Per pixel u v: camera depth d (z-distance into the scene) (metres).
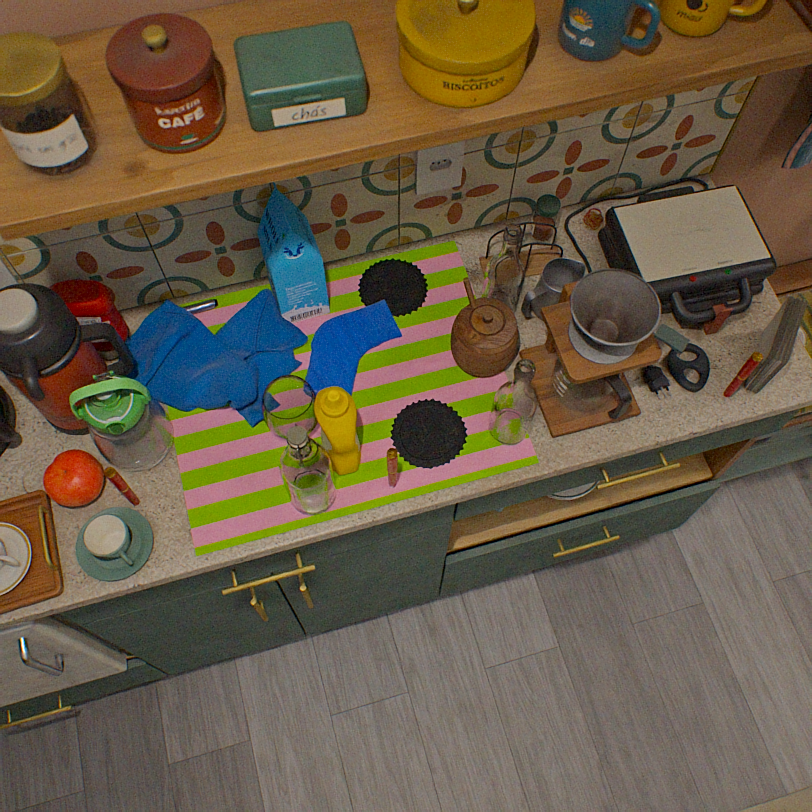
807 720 1.992
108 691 1.899
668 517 1.946
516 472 1.312
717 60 0.947
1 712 1.783
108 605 1.331
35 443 1.325
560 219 1.517
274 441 1.328
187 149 0.878
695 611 2.097
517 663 2.041
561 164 1.413
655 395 1.370
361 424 1.342
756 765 1.949
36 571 1.235
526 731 1.976
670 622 2.086
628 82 0.932
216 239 1.332
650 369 1.371
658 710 1.998
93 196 0.859
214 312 1.427
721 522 2.195
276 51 0.871
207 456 1.317
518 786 1.926
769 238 1.882
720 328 1.424
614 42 0.920
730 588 2.123
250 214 1.302
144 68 0.810
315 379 1.366
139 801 1.906
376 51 0.948
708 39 0.961
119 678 1.814
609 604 2.103
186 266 1.371
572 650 2.055
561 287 1.453
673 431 1.343
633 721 1.987
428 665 2.037
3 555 1.192
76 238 1.242
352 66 0.864
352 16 0.971
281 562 1.391
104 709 1.988
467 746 1.961
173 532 1.266
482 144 1.312
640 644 2.062
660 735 1.975
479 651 2.052
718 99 1.378
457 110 0.912
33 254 1.245
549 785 1.928
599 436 1.339
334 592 1.676
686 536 2.179
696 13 0.928
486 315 1.280
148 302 1.427
